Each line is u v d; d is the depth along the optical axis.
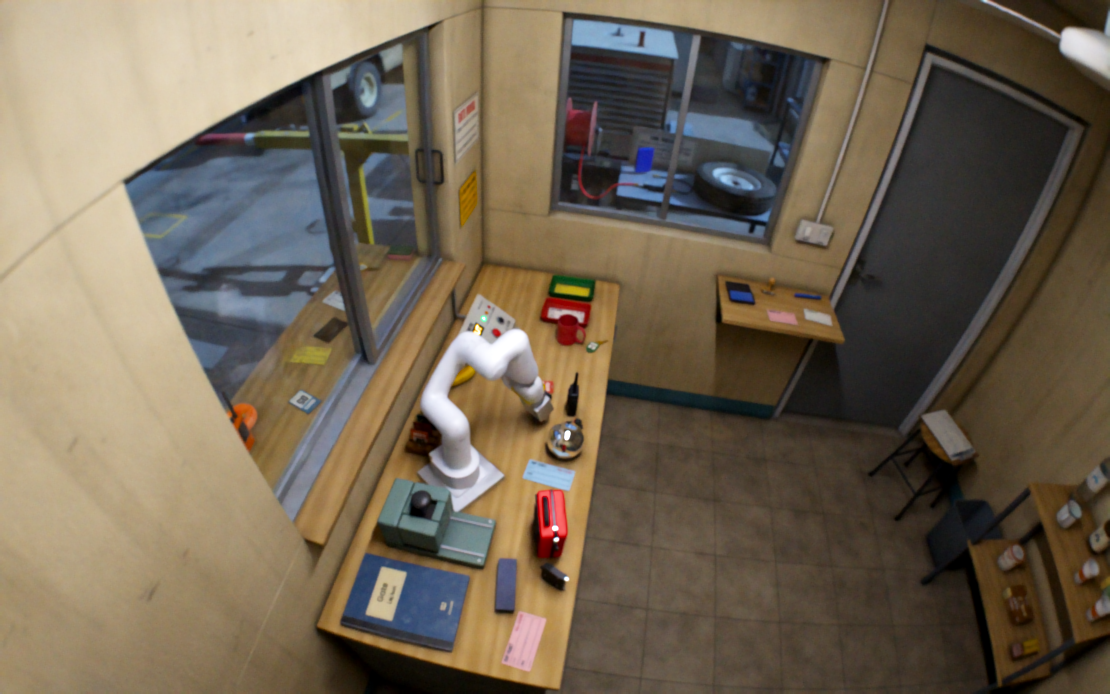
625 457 2.579
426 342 1.821
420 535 1.267
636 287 2.400
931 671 1.696
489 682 1.277
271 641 0.957
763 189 3.311
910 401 2.654
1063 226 1.685
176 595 0.660
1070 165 1.537
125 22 0.415
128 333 0.549
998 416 2.130
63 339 0.441
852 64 1.563
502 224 2.298
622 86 3.886
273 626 0.967
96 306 0.488
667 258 2.268
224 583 0.794
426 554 1.346
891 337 2.399
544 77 1.830
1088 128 1.382
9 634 0.318
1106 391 1.396
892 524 2.300
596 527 2.273
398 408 1.637
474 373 1.881
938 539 2.115
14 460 0.371
